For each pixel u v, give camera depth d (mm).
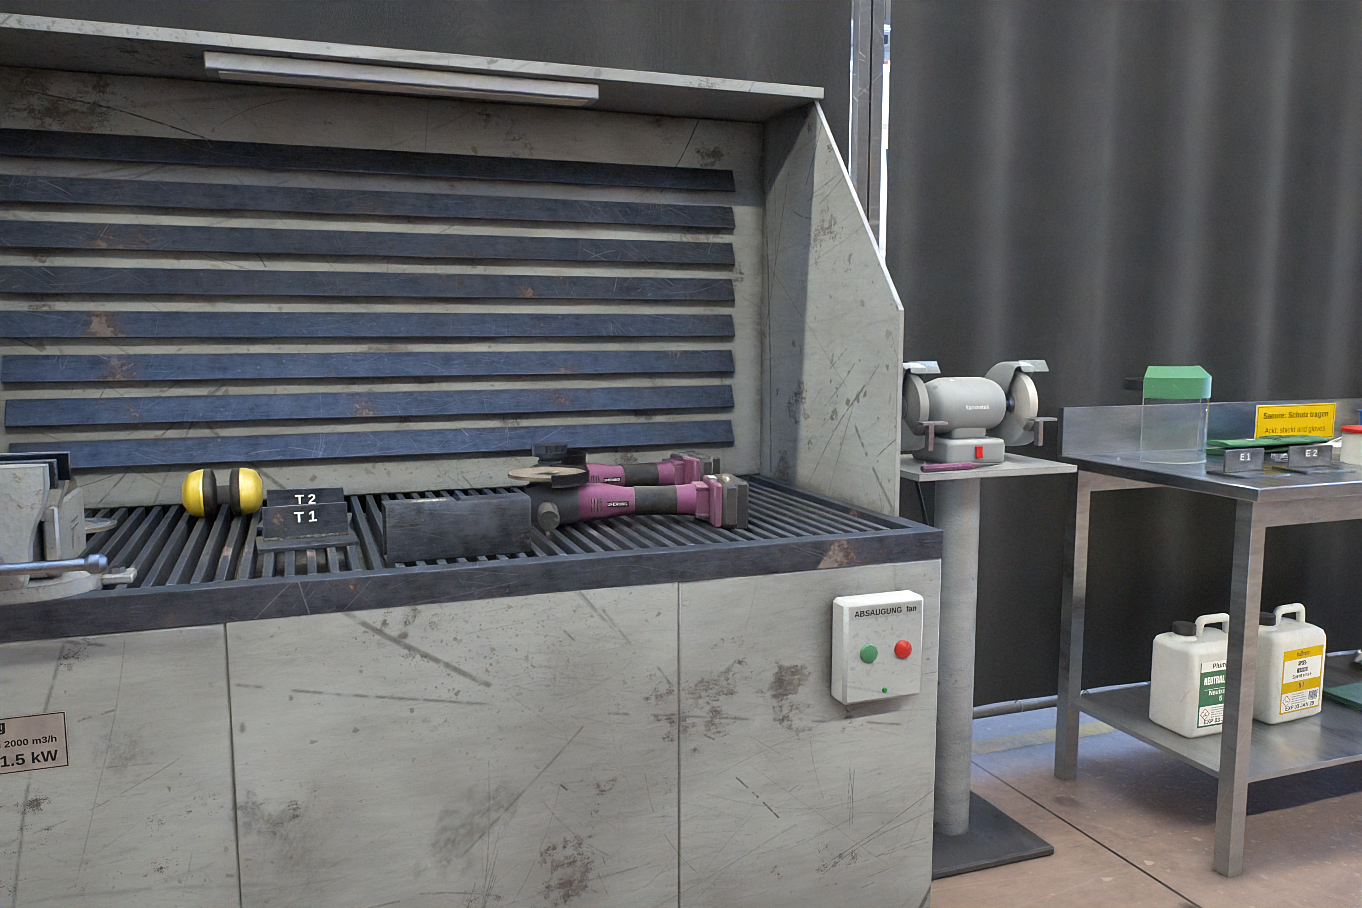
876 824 1675
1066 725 2687
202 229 1842
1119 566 2876
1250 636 2172
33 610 1220
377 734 1377
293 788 1347
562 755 1473
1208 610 3003
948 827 2373
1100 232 2719
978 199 2559
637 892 1539
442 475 2042
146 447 1846
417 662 1385
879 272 1784
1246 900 2141
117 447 1831
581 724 1477
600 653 1475
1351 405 2973
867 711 1645
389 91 1908
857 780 1653
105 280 1791
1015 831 2393
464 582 1395
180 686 1286
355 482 1986
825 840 1644
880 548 1619
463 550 1455
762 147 2199
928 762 1697
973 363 2608
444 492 2034
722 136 2165
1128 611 2897
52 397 1793
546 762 1465
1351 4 2919
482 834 1444
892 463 1770
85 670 1246
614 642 1481
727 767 1568
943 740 2354
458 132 1979
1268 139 2866
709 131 2154
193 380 1867
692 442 2197
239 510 1750
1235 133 2839
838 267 1917
